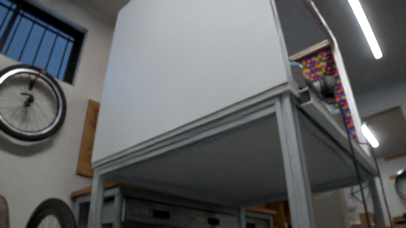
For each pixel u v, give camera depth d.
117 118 1.179
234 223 2.011
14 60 1.665
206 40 0.955
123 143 1.077
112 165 1.120
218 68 0.864
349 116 1.654
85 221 1.690
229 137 0.926
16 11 1.831
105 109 1.288
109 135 1.175
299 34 2.632
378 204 1.337
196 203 1.745
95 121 1.982
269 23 0.787
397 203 5.365
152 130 0.978
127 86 1.219
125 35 1.442
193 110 0.872
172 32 1.127
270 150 1.043
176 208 1.646
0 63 1.586
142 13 1.400
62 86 1.883
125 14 1.558
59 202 1.113
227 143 0.971
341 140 0.904
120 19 1.582
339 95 1.744
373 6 2.299
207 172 1.271
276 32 0.758
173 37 1.107
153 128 0.979
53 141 1.709
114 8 2.309
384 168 5.790
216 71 0.865
